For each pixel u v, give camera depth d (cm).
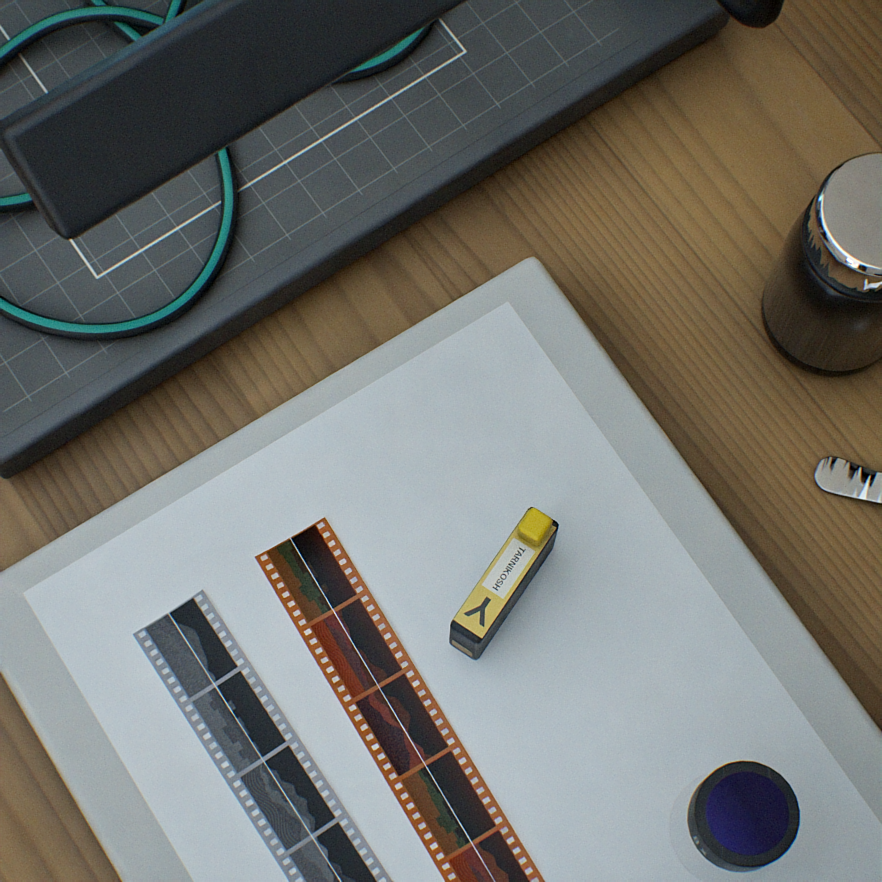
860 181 75.6
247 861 73.9
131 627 76.9
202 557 77.9
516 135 85.9
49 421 81.1
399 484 79.1
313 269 83.9
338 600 77.4
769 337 84.9
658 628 77.2
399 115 86.1
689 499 79.0
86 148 54.8
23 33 86.1
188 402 84.7
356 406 80.2
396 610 77.3
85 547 78.1
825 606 81.9
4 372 81.8
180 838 74.2
